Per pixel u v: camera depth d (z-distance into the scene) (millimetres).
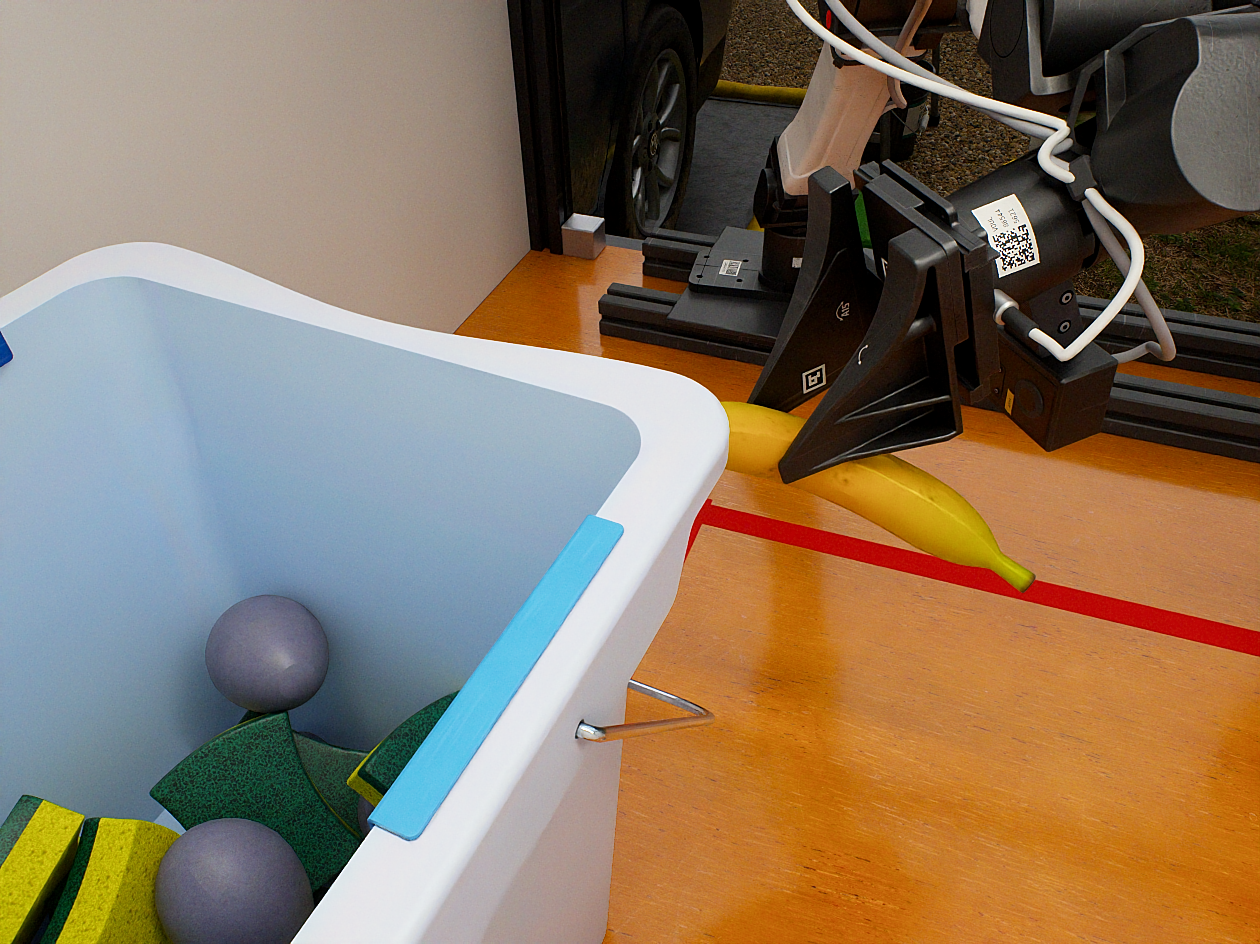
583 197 2105
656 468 342
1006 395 502
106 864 429
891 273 387
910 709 665
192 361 466
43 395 444
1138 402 848
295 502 491
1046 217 405
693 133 2815
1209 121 342
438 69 891
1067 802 612
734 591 748
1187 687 674
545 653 282
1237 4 4278
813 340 457
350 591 512
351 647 541
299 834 490
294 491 486
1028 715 660
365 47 786
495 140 1018
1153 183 359
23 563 454
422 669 522
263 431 471
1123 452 859
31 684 473
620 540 316
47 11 528
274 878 437
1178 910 560
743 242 1061
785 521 804
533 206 1114
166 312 455
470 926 252
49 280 449
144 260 461
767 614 731
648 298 996
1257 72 342
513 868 270
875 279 448
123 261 461
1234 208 345
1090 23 405
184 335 458
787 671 691
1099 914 559
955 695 673
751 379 952
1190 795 613
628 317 989
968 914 561
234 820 451
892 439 442
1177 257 2752
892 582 752
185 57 621
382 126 831
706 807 615
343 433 446
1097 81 389
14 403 433
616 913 566
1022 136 3387
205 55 636
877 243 425
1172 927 553
